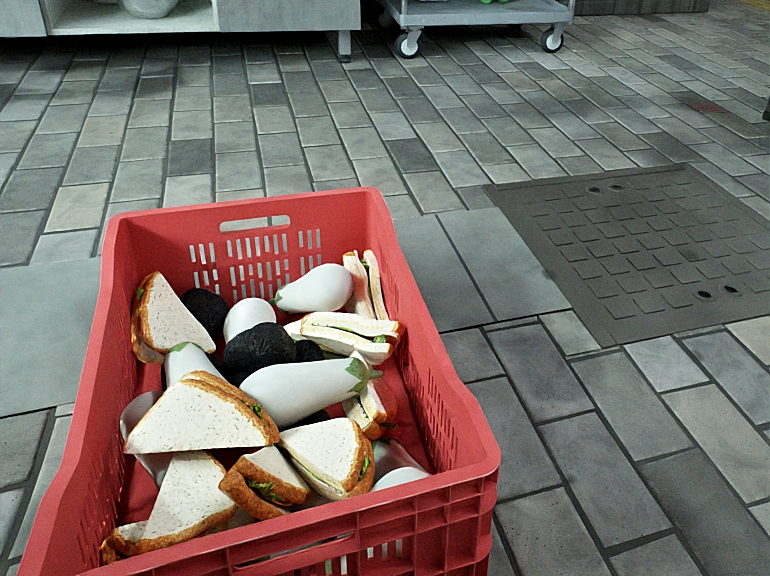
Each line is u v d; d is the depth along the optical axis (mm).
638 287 1290
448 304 1202
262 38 2589
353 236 1153
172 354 864
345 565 702
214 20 2221
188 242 1052
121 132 1754
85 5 2274
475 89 2247
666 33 3107
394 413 873
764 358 1137
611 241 1440
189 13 2276
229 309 1082
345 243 1153
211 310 1047
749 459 946
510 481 884
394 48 2606
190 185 1530
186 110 1918
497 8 2667
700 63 2700
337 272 1048
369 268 1119
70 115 1827
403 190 1573
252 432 744
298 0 2195
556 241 1417
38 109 1850
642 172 1751
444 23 2443
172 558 549
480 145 1837
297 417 809
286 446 762
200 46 2445
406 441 911
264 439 743
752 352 1152
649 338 1161
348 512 595
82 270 1221
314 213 1107
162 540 643
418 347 896
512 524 829
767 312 1249
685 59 2748
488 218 1483
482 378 1050
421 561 687
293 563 607
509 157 1779
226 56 2369
